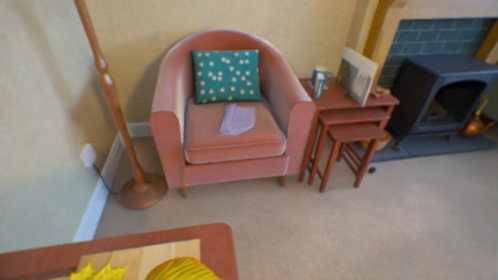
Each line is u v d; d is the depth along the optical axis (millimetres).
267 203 1364
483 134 1970
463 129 1825
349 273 1069
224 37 1405
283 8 1483
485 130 1830
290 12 1504
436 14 1446
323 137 1257
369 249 1161
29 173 822
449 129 1722
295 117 1124
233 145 1120
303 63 1722
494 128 2045
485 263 1124
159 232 410
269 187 1460
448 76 1389
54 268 358
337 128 1256
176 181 1234
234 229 1228
